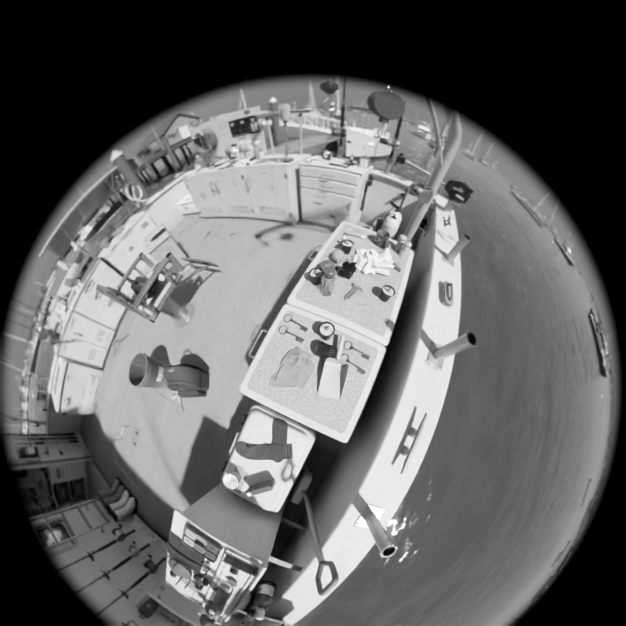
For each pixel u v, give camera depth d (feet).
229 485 2.859
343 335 2.817
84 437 4.606
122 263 3.704
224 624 1.959
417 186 1.765
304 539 3.067
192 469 4.529
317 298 2.903
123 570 1.597
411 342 2.754
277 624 1.260
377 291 2.917
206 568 1.757
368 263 2.768
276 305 5.078
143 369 4.260
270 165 2.837
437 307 2.329
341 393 2.695
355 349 2.754
